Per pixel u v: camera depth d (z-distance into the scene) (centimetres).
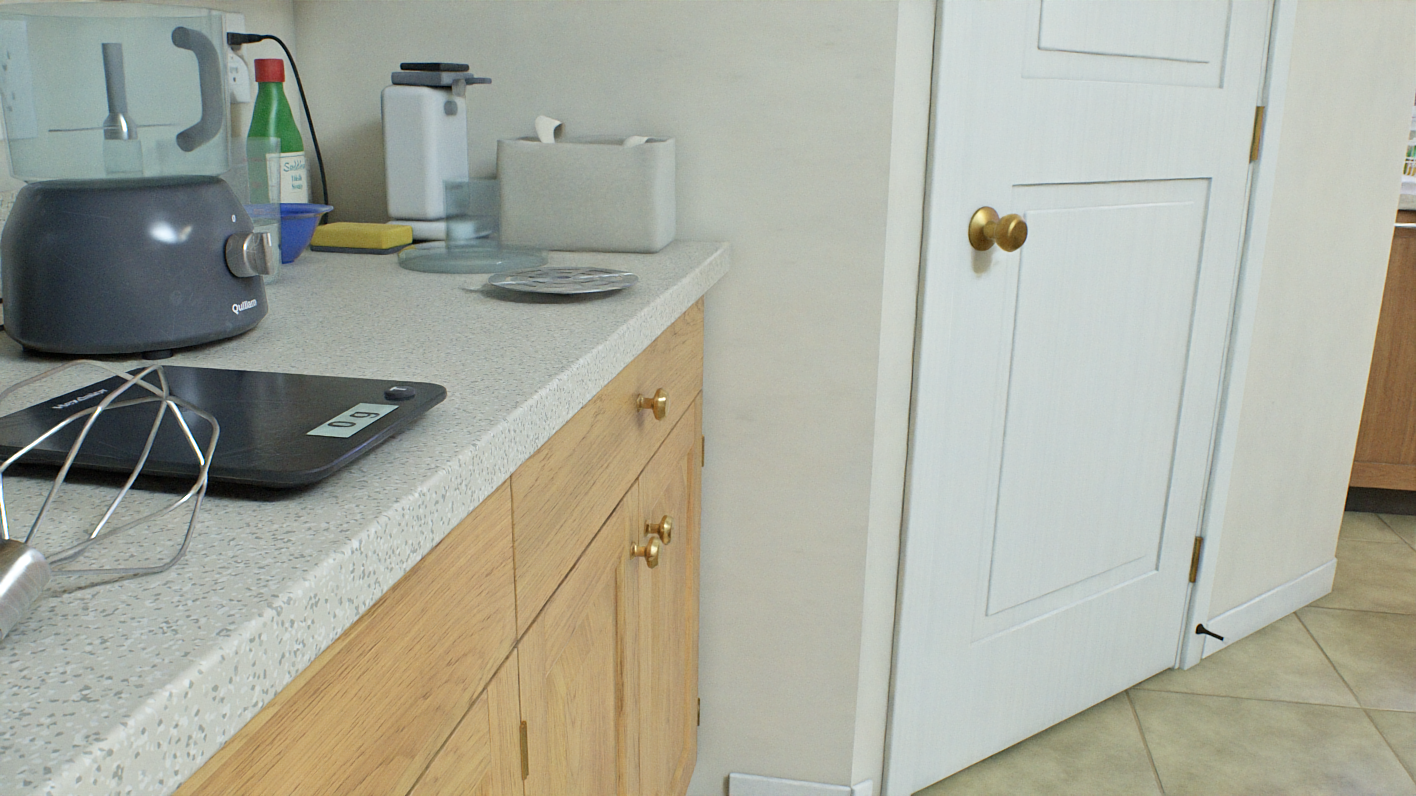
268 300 100.5
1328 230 210.4
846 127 139.1
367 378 66.5
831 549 155.0
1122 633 200.1
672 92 142.1
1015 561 175.6
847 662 159.2
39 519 38.3
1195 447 199.5
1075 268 166.7
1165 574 204.1
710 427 153.5
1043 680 188.4
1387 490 297.8
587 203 130.8
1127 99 164.1
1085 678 196.3
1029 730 189.7
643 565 120.3
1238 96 181.4
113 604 40.5
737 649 162.1
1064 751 188.0
